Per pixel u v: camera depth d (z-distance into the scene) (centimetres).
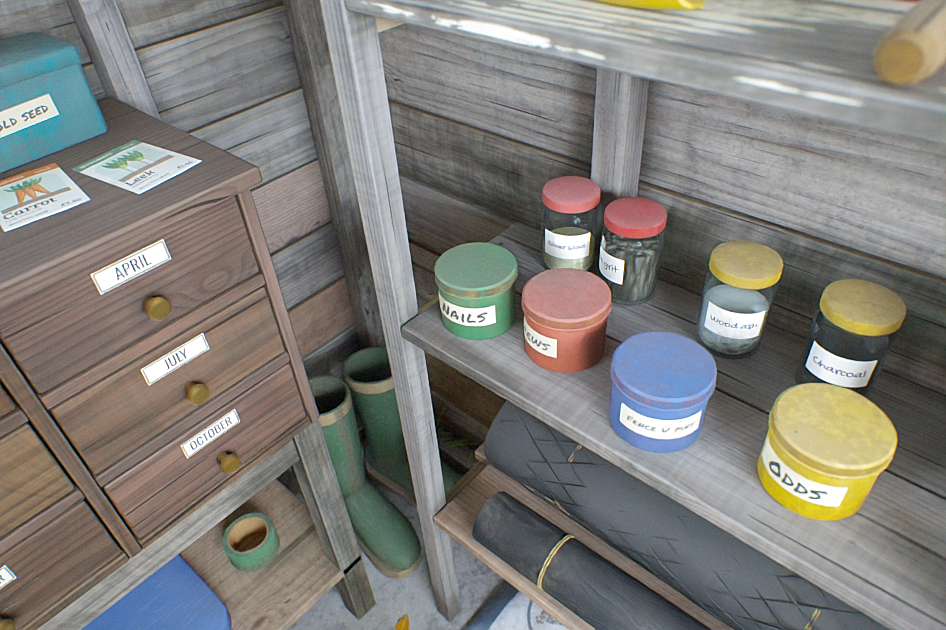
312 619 131.2
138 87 92.8
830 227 72.1
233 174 70.4
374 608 132.1
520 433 100.8
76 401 67.7
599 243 88.9
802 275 76.7
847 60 37.3
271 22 108.6
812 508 56.8
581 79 83.0
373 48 61.7
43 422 65.9
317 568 119.1
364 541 137.0
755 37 41.0
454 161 107.7
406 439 97.2
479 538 97.4
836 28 41.4
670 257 88.5
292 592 115.9
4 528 67.3
